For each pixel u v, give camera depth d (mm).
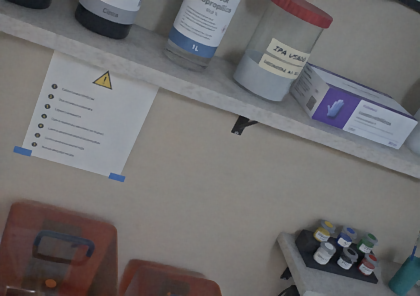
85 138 1051
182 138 1090
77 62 964
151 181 1135
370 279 1248
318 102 915
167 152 1103
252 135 1116
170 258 1266
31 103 993
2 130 1012
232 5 815
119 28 809
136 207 1166
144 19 943
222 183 1171
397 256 1400
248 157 1145
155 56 838
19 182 1081
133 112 1038
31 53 942
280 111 883
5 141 1026
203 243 1258
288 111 903
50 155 1058
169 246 1245
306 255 1208
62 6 846
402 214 1318
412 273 1232
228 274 1329
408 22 1035
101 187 1122
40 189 1099
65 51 747
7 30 718
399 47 1061
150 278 1290
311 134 897
